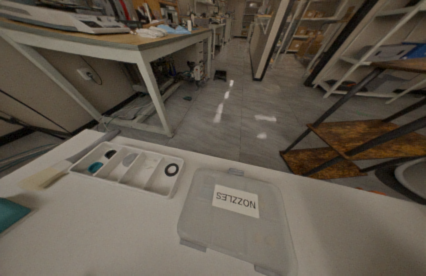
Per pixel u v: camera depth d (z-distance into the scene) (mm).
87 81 1072
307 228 172
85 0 905
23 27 618
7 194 194
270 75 2566
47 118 895
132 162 209
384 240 170
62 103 950
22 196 191
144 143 273
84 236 158
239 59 3547
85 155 214
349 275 145
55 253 149
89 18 646
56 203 184
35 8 569
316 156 969
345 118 1456
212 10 4284
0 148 968
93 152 224
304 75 2509
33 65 810
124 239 156
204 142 1086
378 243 168
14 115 977
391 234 176
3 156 920
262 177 224
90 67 1076
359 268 150
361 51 1548
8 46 736
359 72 1876
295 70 2896
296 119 1408
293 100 1759
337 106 588
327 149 1029
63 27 605
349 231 173
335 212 189
